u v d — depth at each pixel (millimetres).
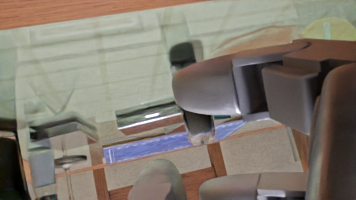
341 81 77
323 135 65
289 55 116
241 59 130
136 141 631
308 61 106
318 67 102
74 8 200
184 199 119
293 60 113
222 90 136
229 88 134
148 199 105
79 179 1679
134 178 1713
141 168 1732
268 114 134
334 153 59
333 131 63
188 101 147
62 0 190
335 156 58
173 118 477
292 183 144
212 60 144
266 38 312
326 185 55
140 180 120
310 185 60
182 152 1783
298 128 112
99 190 1010
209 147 1113
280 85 114
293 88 108
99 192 1008
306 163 1128
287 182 146
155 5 217
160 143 708
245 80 133
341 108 67
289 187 142
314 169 61
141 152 764
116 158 761
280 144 1863
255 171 1799
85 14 208
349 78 77
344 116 65
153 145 711
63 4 194
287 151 1855
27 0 183
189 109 150
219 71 135
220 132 759
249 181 155
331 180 55
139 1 209
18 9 188
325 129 66
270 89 120
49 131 422
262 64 140
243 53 136
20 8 188
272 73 116
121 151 688
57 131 421
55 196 518
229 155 1809
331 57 102
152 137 638
